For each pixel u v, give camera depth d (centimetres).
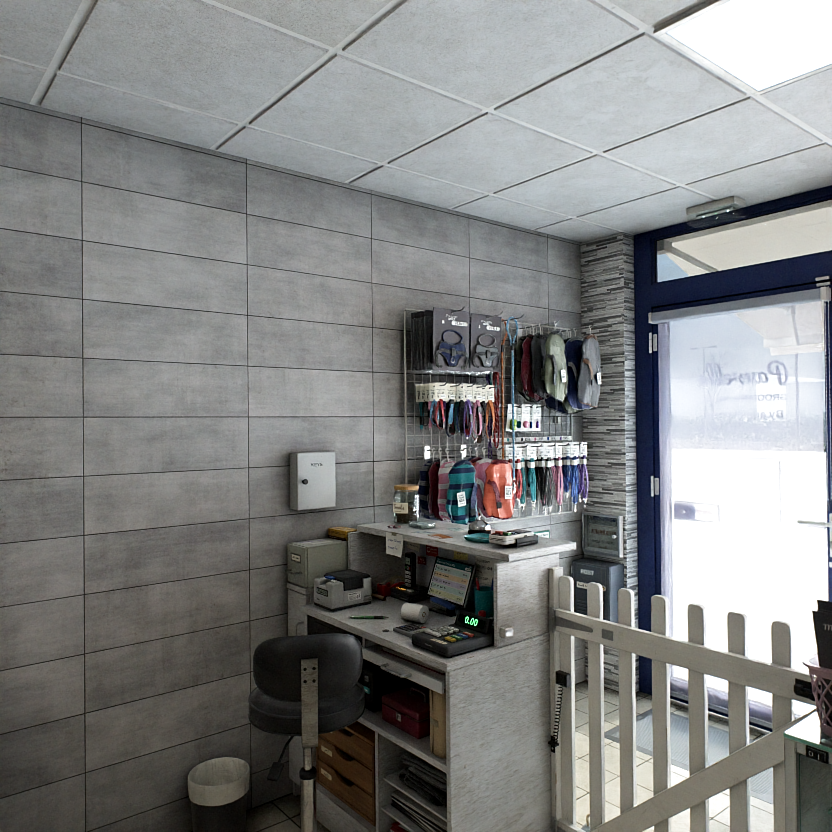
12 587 219.8
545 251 383.4
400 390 318.5
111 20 177.6
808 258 314.9
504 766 214.9
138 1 169.8
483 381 352.0
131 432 243.3
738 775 179.4
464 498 301.1
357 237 304.5
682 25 180.8
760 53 195.0
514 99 223.8
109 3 170.5
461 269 343.4
